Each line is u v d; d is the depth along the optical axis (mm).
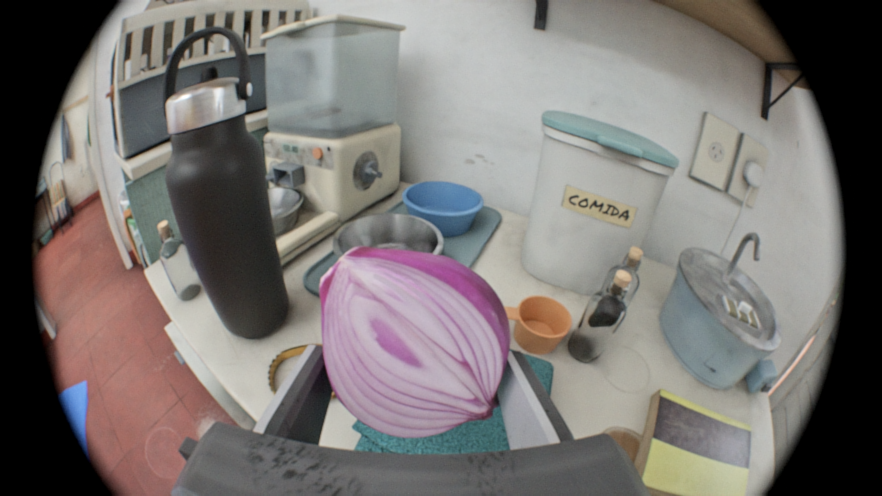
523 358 110
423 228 387
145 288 1198
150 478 433
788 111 184
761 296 242
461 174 580
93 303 949
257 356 245
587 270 342
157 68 253
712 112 299
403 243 407
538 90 436
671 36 275
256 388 217
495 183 557
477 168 559
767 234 311
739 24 141
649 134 381
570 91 413
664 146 376
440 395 101
